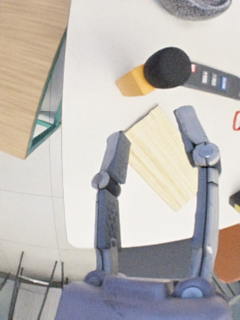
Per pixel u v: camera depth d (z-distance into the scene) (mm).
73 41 249
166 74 109
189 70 110
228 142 318
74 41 249
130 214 326
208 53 274
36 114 440
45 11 373
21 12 364
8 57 388
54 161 1051
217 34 267
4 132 428
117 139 103
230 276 425
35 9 368
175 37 263
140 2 244
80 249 1239
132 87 171
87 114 276
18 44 384
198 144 64
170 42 264
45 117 989
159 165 302
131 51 262
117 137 104
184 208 341
